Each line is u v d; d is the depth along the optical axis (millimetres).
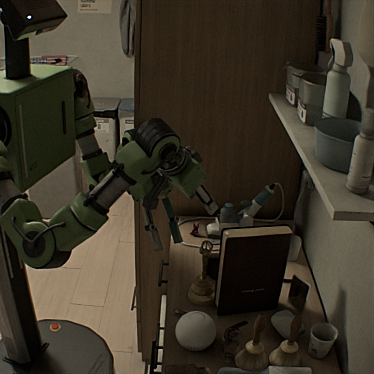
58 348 1737
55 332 1819
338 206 743
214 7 1325
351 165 779
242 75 1424
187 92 1454
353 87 1079
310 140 1016
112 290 2489
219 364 1027
